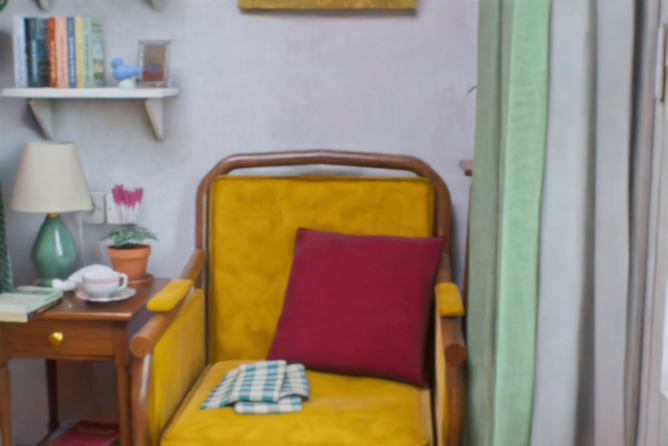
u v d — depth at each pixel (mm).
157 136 2644
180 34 2627
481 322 1980
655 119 1643
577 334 1781
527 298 1769
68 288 2459
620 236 1725
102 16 2633
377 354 2273
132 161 2691
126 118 2673
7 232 2746
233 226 2568
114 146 2687
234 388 2142
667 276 1568
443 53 2590
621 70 1624
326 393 2234
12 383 2816
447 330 2051
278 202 2566
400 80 2609
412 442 1972
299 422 2019
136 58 2645
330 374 2338
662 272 1596
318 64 2616
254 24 2611
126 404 2349
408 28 2586
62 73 2513
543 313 1758
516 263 1760
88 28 2491
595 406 1751
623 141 1631
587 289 1868
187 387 2353
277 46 2616
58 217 2542
